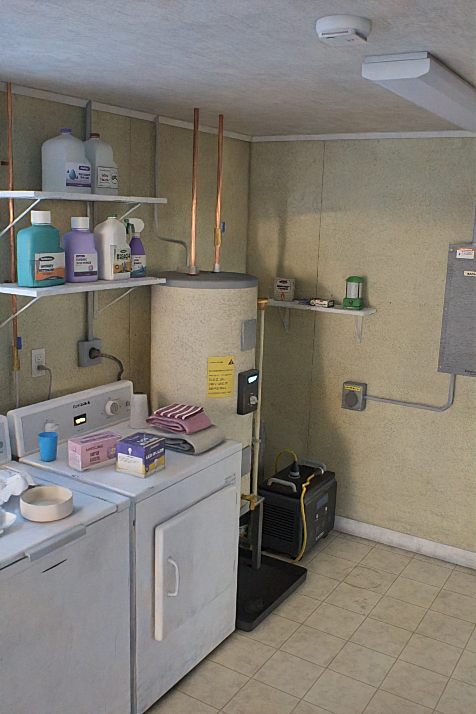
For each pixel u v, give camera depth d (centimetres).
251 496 327.0
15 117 256.4
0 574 180.7
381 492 391.8
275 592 338.5
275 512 370.2
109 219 279.1
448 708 259.6
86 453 244.6
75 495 224.1
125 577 228.4
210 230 377.9
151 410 327.3
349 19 152.8
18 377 270.8
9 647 187.1
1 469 244.5
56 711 207.4
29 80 243.6
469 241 343.9
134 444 241.6
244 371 316.3
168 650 257.5
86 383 310.4
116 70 222.7
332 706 259.4
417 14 149.7
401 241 362.5
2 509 200.0
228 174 385.4
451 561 374.4
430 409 363.9
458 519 370.0
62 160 257.6
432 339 362.1
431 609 327.9
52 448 252.6
